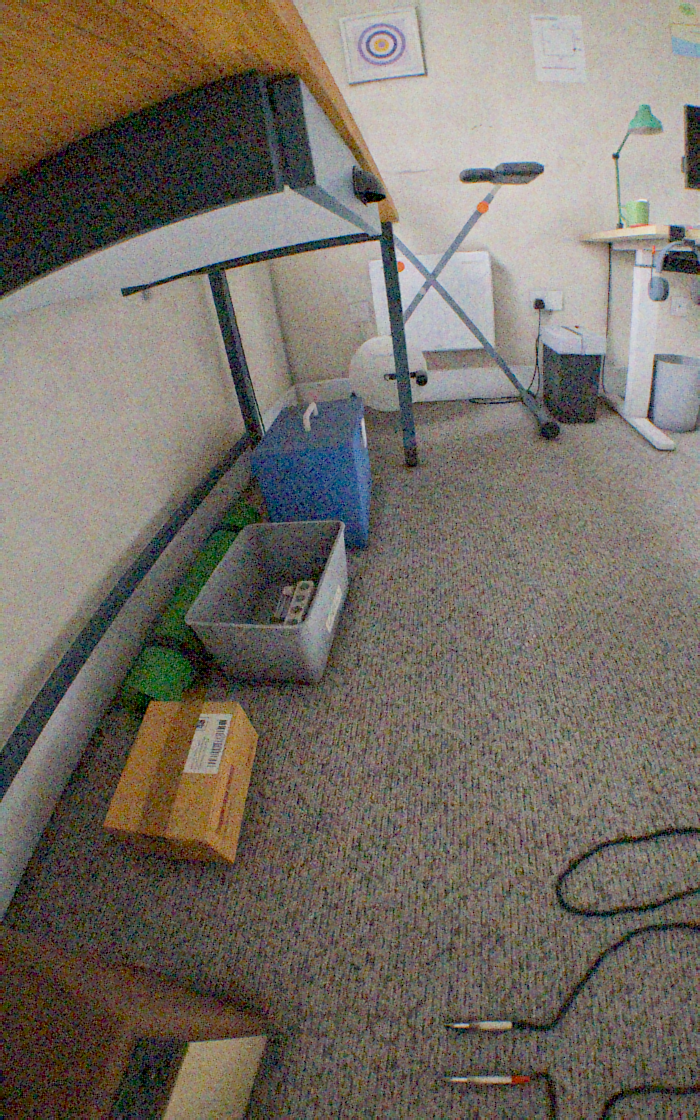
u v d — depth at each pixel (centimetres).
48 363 63.6
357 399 119.5
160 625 78.6
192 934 43.8
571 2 84.5
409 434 135.6
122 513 87.2
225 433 135.8
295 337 188.0
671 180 122.3
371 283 162.9
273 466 95.6
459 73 110.8
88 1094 13.2
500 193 140.2
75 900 46.5
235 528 104.7
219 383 130.8
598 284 156.7
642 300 125.9
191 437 115.4
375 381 160.4
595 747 58.9
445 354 186.5
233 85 16.3
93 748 69.1
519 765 59.2
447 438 159.7
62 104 13.3
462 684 72.8
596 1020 30.6
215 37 12.0
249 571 93.5
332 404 118.7
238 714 62.6
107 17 8.5
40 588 64.2
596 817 50.4
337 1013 35.7
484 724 65.9
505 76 109.2
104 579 81.0
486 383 190.9
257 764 65.0
